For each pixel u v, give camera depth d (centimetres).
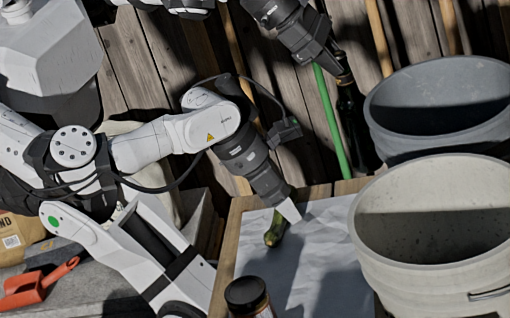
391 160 155.7
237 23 284.7
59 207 198.5
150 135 166.9
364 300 154.8
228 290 154.8
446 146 146.8
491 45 271.0
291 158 300.6
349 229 133.6
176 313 195.9
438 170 142.4
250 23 283.8
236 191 309.9
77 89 189.4
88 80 192.5
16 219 290.1
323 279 162.4
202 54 275.3
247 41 286.5
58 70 184.8
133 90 301.8
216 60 291.4
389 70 256.2
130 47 295.5
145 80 299.4
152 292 200.0
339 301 156.5
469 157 139.4
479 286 121.4
